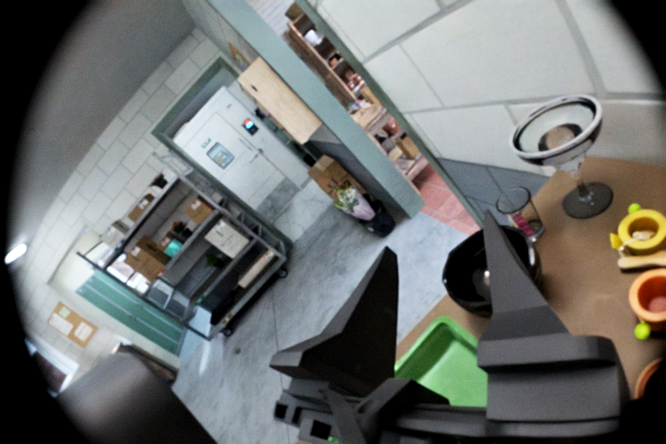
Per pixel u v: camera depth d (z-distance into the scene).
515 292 0.089
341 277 2.578
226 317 3.336
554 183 0.468
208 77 3.183
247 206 3.759
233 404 2.425
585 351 0.054
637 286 0.256
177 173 2.793
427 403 0.101
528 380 0.063
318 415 0.133
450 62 0.574
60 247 3.155
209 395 2.842
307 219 4.339
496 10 0.394
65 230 3.130
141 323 4.310
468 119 0.691
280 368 0.132
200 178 3.352
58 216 3.067
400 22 0.585
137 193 3.276
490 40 0.450
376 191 2.800
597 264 0.338
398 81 0.802
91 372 0.052
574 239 0.382
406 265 2.068
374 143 2.146
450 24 0.488
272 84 1.904
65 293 3.365
